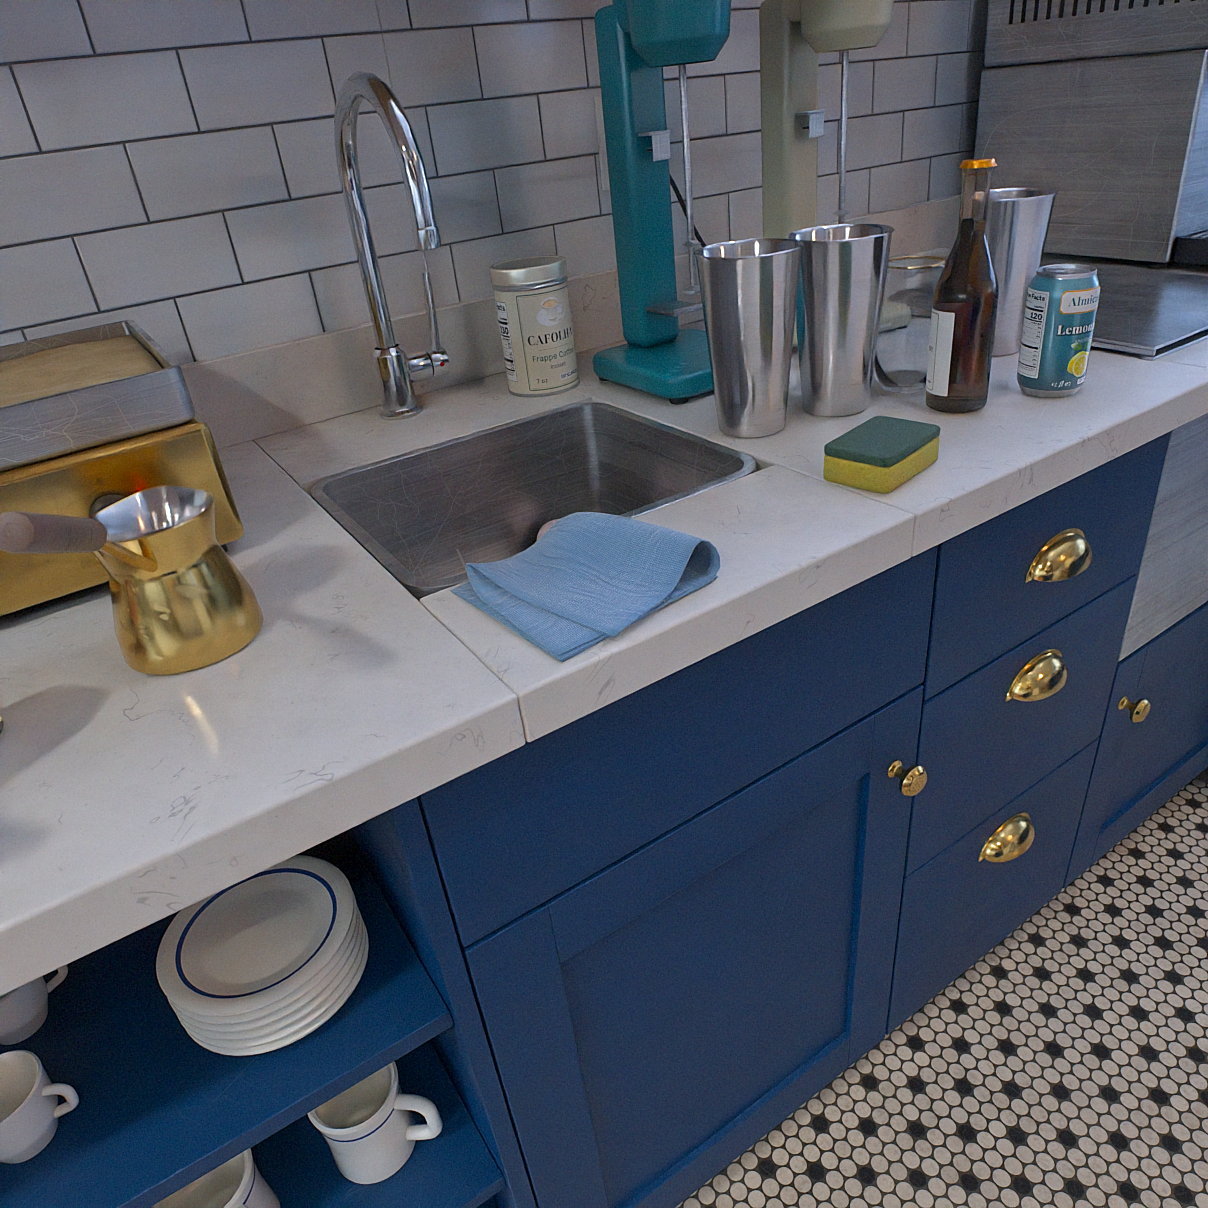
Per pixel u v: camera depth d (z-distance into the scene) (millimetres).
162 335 958
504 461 992
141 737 525
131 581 560
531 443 1003
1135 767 1291
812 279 820
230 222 953
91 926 428
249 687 562
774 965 899
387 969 695
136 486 673
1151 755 1312
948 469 748
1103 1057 1178
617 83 931
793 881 855
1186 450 968
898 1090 1172
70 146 849
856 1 919
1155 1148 1070
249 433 1027
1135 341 967
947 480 728
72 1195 561
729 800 731
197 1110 605
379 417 1058
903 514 681
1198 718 1373
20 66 805
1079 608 968
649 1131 888
